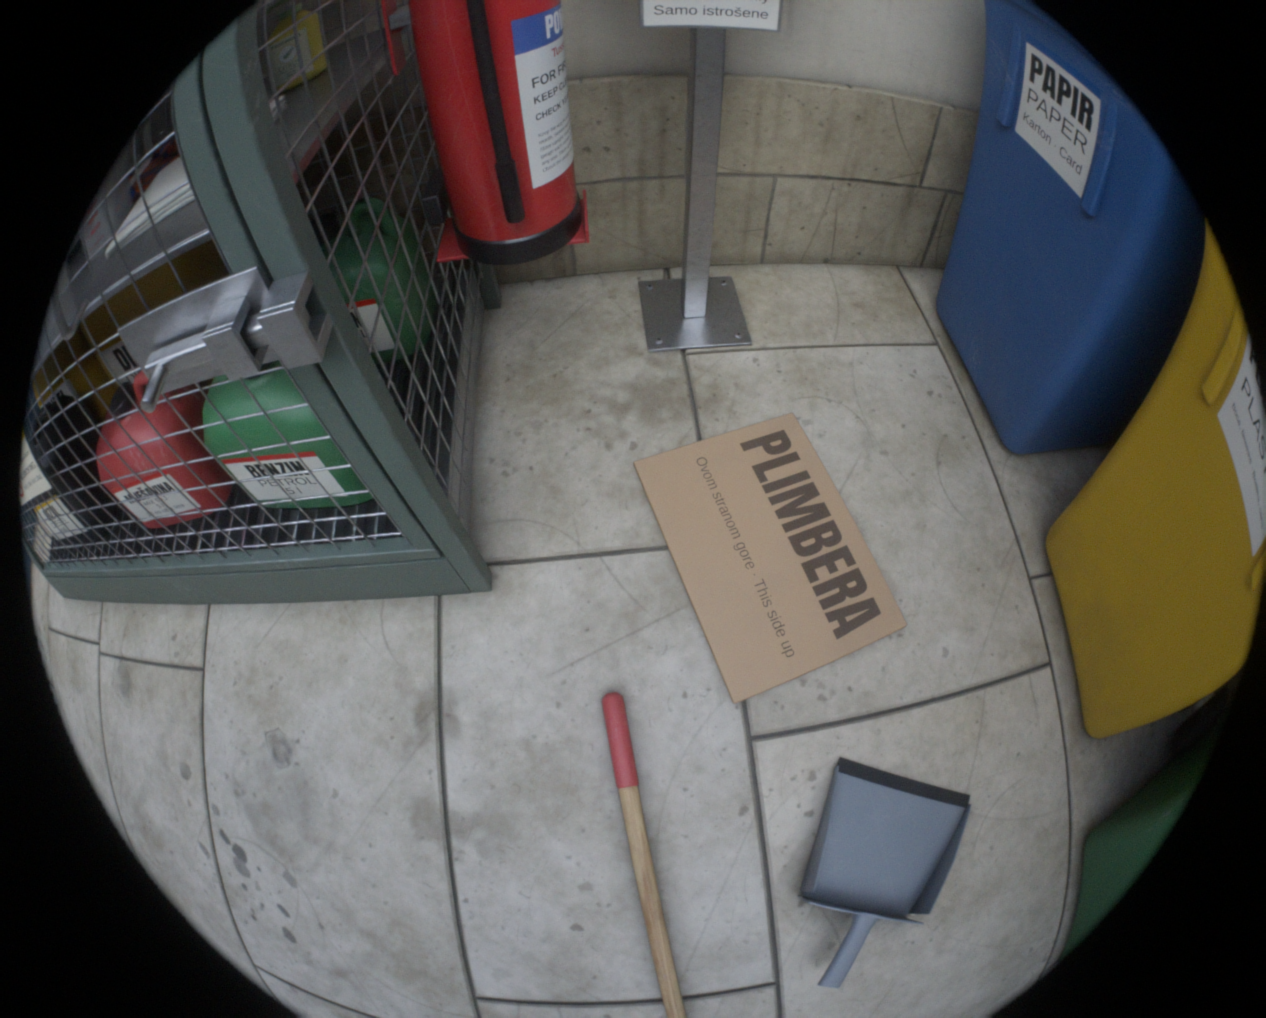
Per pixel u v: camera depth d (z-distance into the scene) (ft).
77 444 2.005
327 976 1.676
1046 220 2.059
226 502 2.543
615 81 2.532
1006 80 1.807
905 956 1.804
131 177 1.527
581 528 2.867
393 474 1.791
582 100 2.615
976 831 2.089
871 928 1.912
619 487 2.971
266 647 2.547
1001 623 2.580
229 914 1.731
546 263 3.587
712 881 2.086
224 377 2.022
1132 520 1.883
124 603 2.600
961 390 3.285
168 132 1.870
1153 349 2.061
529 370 3.337
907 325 3.519
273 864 1.986
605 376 3.306
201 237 1.028
